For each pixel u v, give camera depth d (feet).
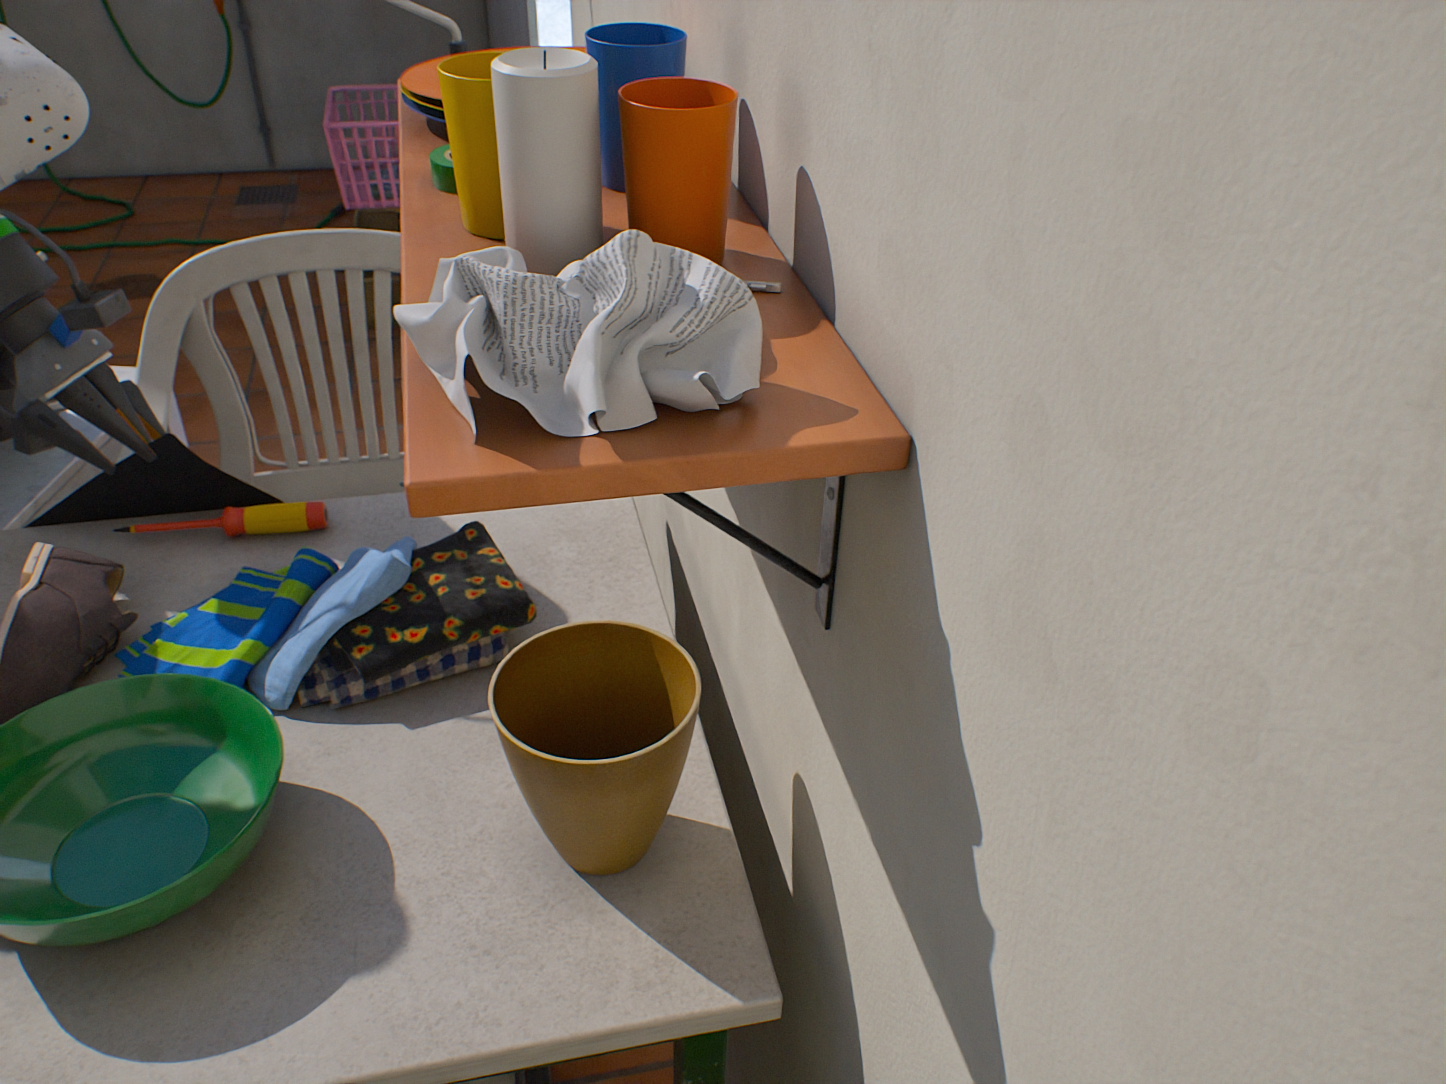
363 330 5.733
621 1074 5.020
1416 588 0.898
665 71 2.623
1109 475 1.311
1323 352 0.968
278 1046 2.552
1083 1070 1.534
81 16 13.092
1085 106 1.281
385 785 3.165
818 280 2.287
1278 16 0.980
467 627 3.446
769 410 1.928
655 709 2.991
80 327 3.639
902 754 2.096
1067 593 1.434
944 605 1.827
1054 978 1.588
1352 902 1.005
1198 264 1.116
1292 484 1.020
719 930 2.813
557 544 4.091
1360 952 1.003
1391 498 0.913
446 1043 2.564
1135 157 1.199
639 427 1.873
